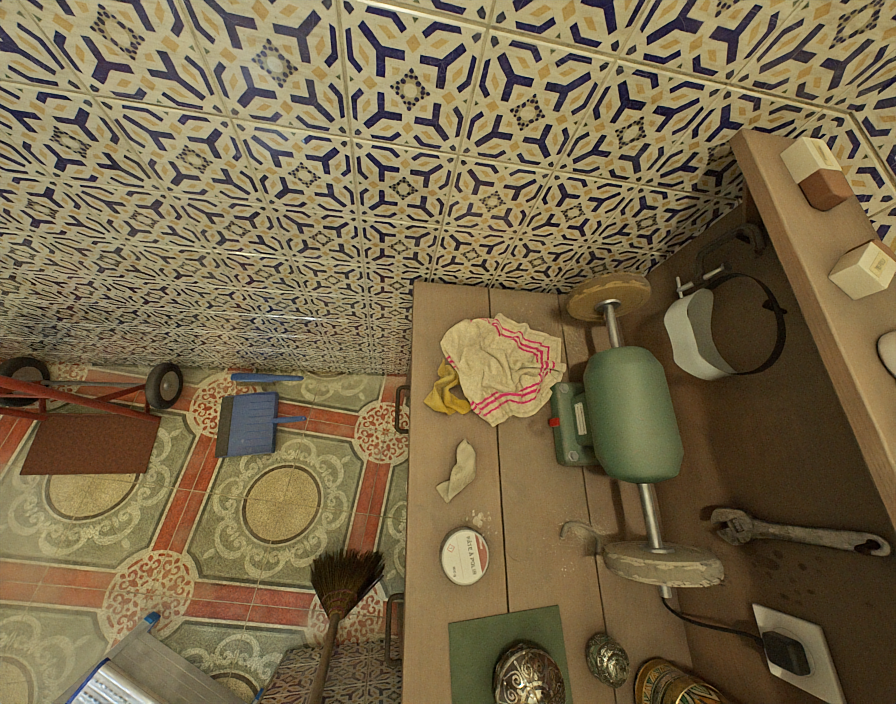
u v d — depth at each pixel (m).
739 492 0.534
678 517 0.642
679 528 0.639
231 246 0.667
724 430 0.563
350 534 1.295
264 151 0.472
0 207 0.561
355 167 0.501
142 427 1.280
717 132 0.457
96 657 1.049
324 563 1.186
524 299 0.805
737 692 0.522
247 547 1.219
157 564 1.154
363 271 0.760
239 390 1.397
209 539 1.206
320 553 1.222
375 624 1.213
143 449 1.256
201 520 1.220
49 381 1.196
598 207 0.584
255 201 0.558
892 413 0.308
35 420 1.228
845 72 0.389
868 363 0.324
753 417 0.520
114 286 0.799
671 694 0.504
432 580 0.568
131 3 0.322
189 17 0.333
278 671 1.018
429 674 0.524
